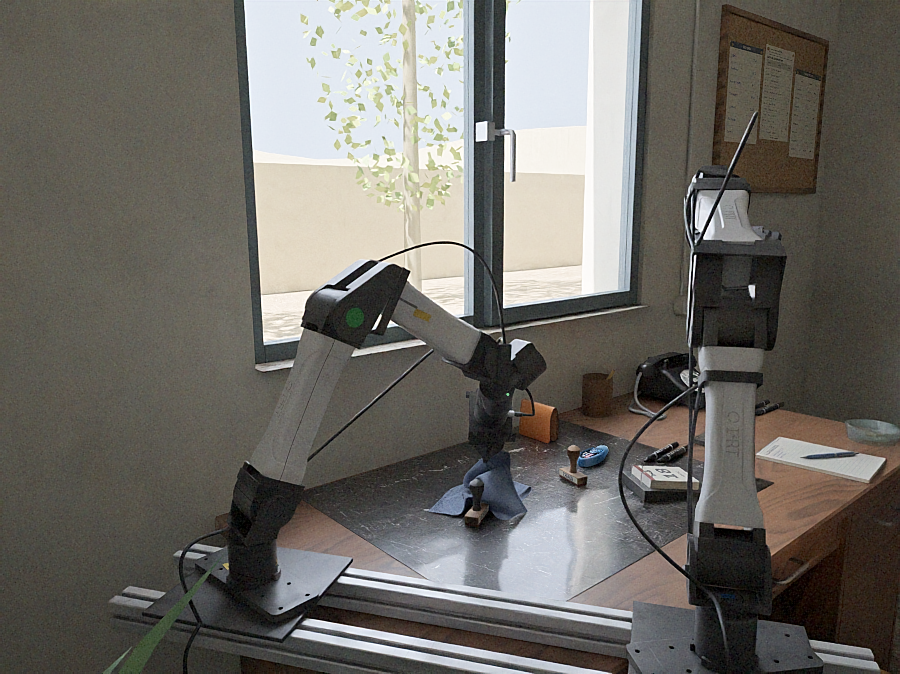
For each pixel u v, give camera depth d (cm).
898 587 165.8
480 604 88.3
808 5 244.3
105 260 106.7
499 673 75.3
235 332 122.1
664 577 102.1
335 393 137.5
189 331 116.8
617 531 116.3
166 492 118.0
